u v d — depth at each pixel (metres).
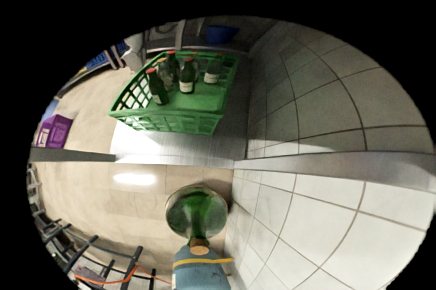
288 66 0.176
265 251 0.290
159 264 0.602
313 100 0.161
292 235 0.215
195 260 0.451
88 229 0.377
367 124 0.075
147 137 0.344
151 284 0.370
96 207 0.425
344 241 0.100
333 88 0.100
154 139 0.354
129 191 0.509
